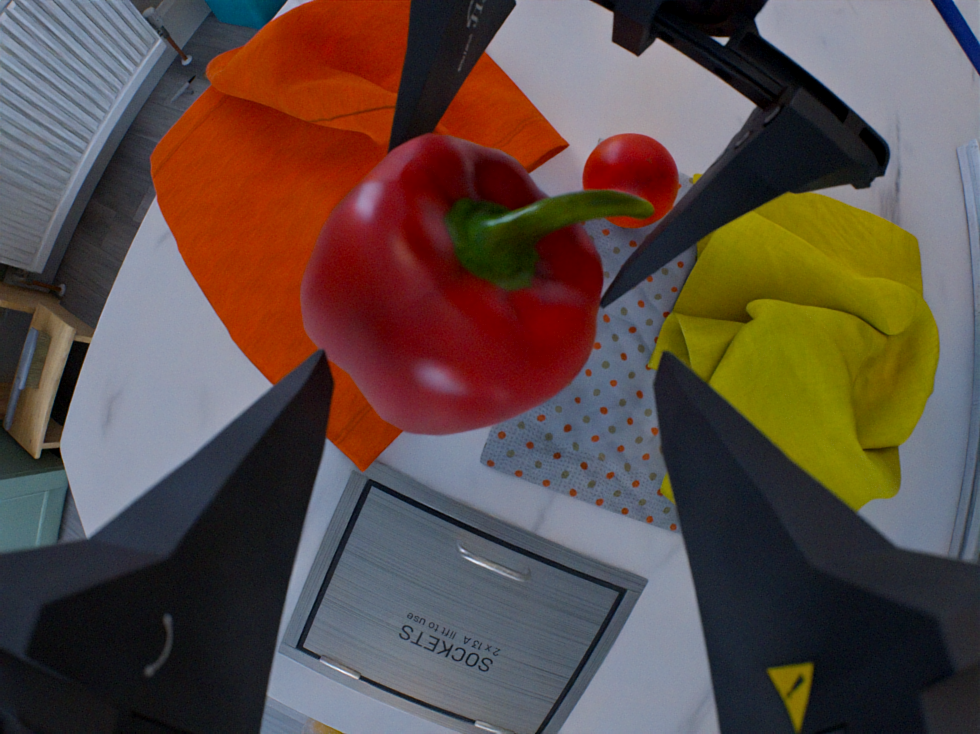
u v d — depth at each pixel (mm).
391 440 276
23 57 633
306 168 282
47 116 799
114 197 1186
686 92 300
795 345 245
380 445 275
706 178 127
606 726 273
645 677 276
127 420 274
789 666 53
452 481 280
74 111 877
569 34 299
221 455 70
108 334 277
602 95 297
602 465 283
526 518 280
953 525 290
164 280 280
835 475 281
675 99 299
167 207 278
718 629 75
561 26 300
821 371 241
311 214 271
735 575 70
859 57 312
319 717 267
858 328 254
